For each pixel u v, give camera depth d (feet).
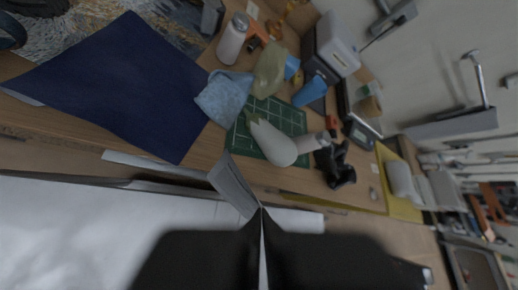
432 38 1.918
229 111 1.039
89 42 0.680
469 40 1.872
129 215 0.662
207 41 1.142
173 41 0.983
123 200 0.665
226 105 1.021
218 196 3.227
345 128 2.036
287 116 1.440
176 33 1.012
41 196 0.547
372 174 2.212
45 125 0.586
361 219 7.135
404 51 2.119
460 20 1.711
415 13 1.624
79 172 2.525
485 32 1.773
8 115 0.544
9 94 0.541
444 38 1.897
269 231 0.240
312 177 1.416
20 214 0.513
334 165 1.312
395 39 1.999
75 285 0.536
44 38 0.646
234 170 0.467
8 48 0.499
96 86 0.673
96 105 0.631
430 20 1.755
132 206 0.676
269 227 0.259
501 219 3.867
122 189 0.673
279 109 1.401
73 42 0.697
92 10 0.774
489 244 11.717
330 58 1.636
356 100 2.104
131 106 0.735
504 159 4.111
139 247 0.653
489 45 1.886
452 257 12.034
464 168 5.546
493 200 4.464
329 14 1.635
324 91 1.401
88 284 0.552
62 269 0.530
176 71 0.931
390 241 8.197
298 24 1.980
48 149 2.404
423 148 4.651
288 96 1.553
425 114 3.233
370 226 7.429
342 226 6.164
